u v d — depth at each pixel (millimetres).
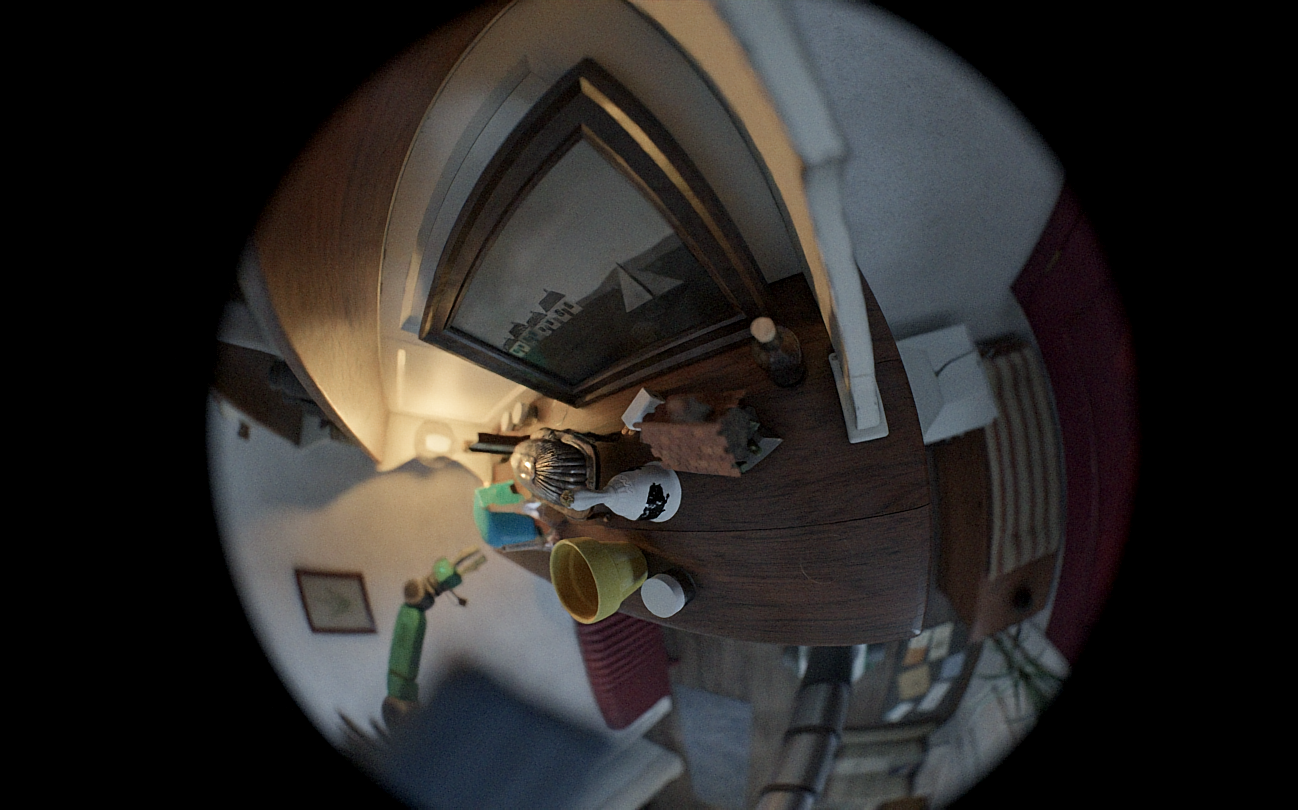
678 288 222
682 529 290
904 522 163
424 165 60
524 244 160
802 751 199
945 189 98
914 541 153
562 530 403
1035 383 246
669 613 236
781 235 193
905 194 133
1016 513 266
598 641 901
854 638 161
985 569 309
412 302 187
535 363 326
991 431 354
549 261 181
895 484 174
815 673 439
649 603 252
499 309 224
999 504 309
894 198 144
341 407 111
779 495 235
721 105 78
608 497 246
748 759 783
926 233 171
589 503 222
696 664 1213
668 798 884
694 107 80
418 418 512
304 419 192
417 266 146
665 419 196
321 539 242
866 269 266
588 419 414
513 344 283
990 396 234
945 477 669
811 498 217
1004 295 202
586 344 297
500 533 428
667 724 1203
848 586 180
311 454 271
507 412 543
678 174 109
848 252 102
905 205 146
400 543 513
